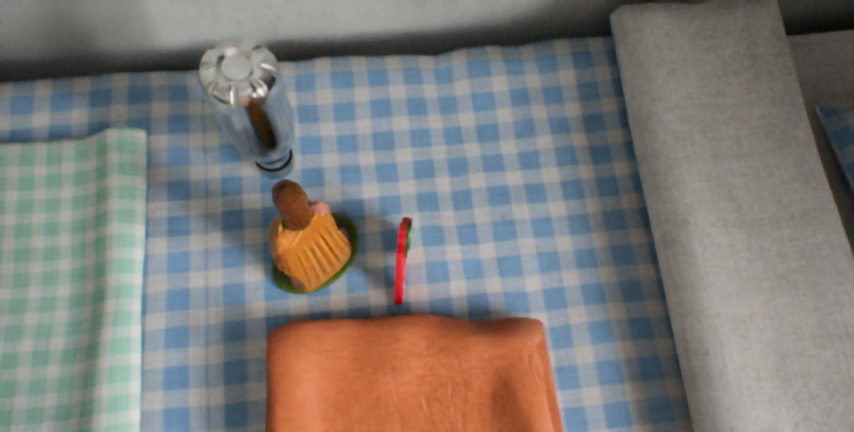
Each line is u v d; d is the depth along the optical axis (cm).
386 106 92.9
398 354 76.9
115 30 95.1
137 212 85.0
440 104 93.7
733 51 89.6
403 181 89.4
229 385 80.1
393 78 94.5
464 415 77.3
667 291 81.0
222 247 85.7
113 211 84.0
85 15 91.8
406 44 104.8
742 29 90.2
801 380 76.5
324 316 83.0
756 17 90.6
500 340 75.9
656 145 85.0
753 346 77.2
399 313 83.3
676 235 81.0
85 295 82.2
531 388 75.2
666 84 87.8
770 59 88.9
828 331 77.1
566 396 80.8
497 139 91.9
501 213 88.2
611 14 93.5
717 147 85.7
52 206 86.1
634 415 80.1
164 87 92.9
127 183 85.5
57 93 92.3
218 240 86.1
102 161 86.7
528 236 87.3
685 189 82.8
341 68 94.6
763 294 79.9
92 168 87.2
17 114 91.2
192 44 99.5
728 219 82.1
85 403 77.3
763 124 86.2
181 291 83.8
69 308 81.9
